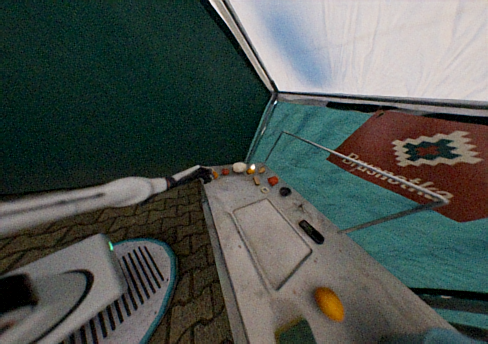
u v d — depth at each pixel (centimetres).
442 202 33.6
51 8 49.3
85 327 43.3
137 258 62.8
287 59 75.3
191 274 77.0
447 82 41.2
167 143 114.1
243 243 43.8
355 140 67.5
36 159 82.0
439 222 51.9
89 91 70.4
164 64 74.1
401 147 54.4
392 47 41.0
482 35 29.6
